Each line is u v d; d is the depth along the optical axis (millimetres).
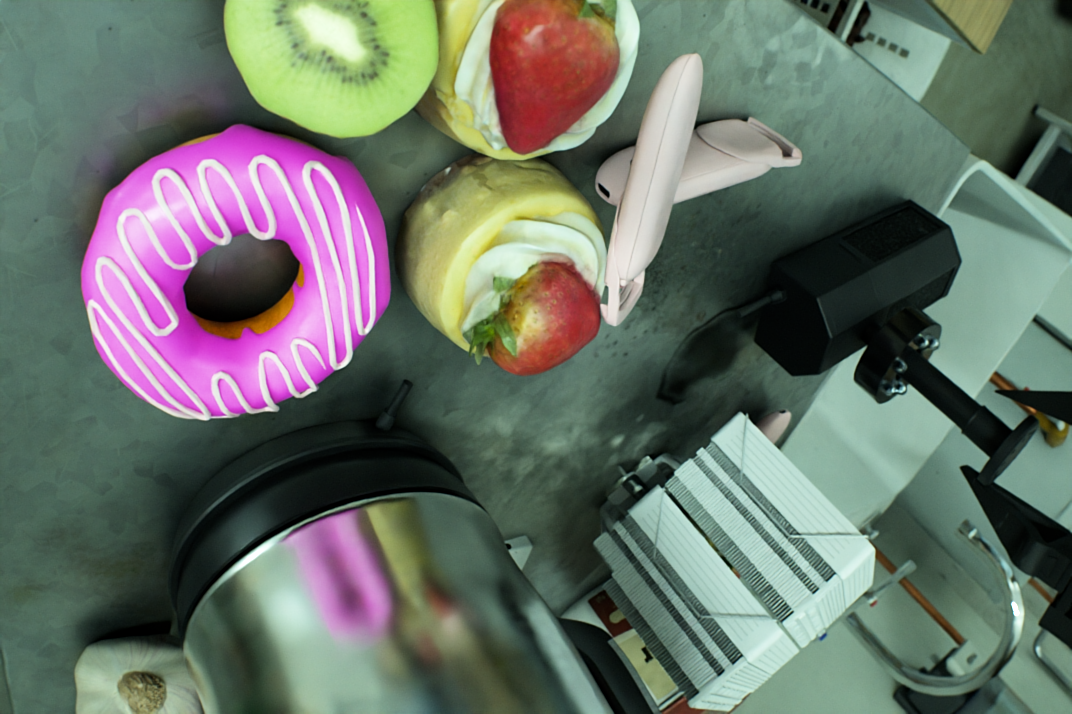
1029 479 1030
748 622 375
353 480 276
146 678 290
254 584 243
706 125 314
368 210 219
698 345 439
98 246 180
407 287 272
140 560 291
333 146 230
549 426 404
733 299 430
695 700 363
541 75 182
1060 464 1003
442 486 300
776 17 303
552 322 246
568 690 240
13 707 298
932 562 1381
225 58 192
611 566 420
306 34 171
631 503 490
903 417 1106
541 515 464
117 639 302
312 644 224
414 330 303
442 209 251
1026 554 331
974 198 1003
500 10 180
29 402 217
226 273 236
